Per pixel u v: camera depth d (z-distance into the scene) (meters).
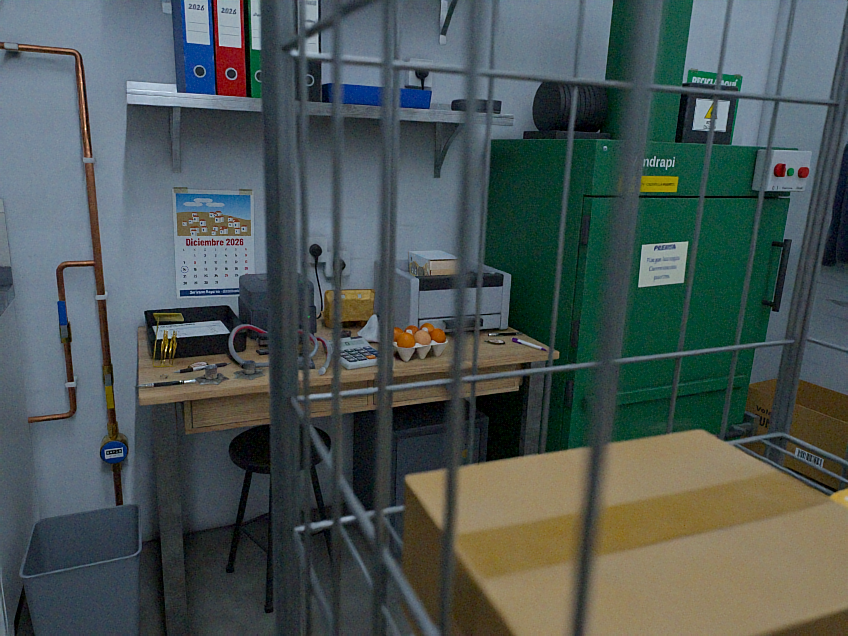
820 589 0.386
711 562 0.409
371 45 2.082
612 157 1.814
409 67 0.571
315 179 2.113
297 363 0.601
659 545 0.425
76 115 1.807
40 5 1.717
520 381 1.988
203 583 1.982
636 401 2.044
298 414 0.560
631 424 2.088
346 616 1.863
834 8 2.504
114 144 1.861
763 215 2.097
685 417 2.181
